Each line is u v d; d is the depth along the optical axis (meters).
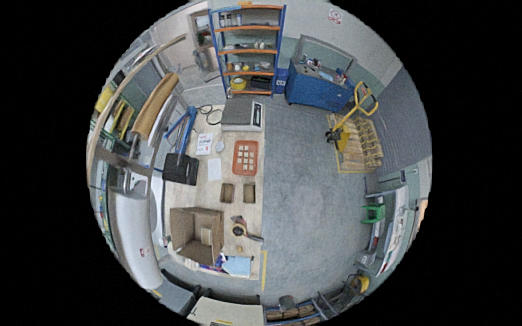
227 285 1.018
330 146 1.761
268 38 1.082
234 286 1.020
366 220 1.226
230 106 0.824
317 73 1.268
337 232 1.332
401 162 0.891
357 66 1.092
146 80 1.225
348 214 1.416
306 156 1.690
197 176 0.764
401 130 0.833
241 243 0.640
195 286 0.913
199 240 0.620
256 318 0.354
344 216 1.410
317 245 1.283
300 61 1.336
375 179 1.489
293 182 1.570
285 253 1.258
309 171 1.622
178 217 0.494
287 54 1.364
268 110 1.921
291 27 0.813
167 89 0.424
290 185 1.557
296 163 1.652
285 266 1.183
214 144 0.840
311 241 1.309
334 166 1.657
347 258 1.136
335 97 1.529
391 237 0.536
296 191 1.534
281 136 1.773
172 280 0.851
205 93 2.059
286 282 1.068
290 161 1.659
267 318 0.498
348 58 1.030
